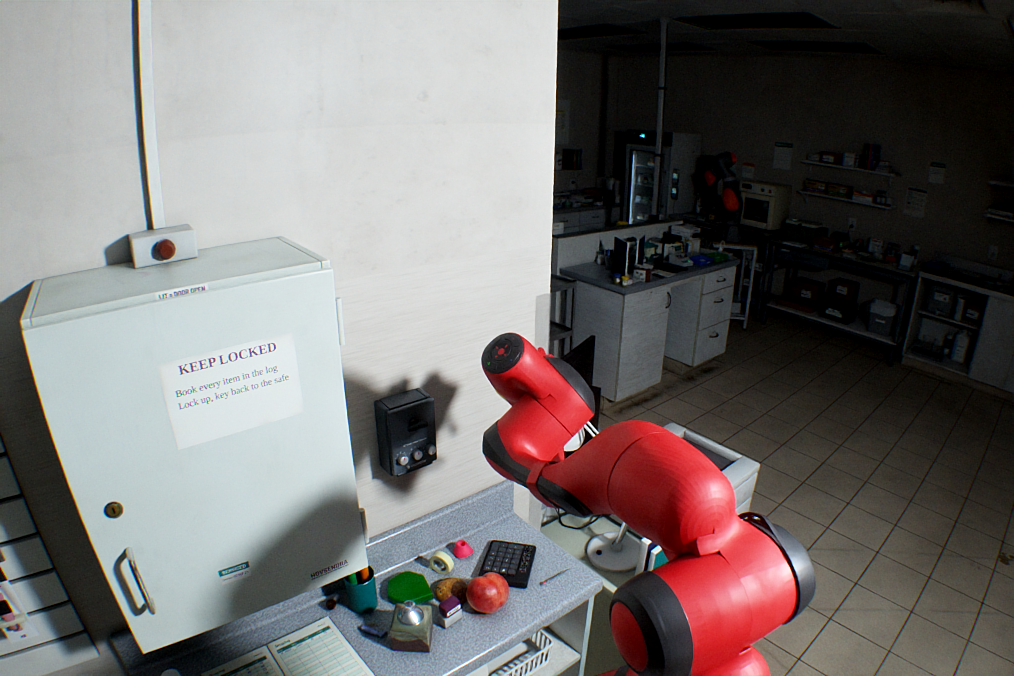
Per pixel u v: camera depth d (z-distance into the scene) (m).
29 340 0.543
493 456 0.804
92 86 0.689
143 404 0.655
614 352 3.762
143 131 0.748
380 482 1.237
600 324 3.811
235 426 0.747
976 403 3.934
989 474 3.014
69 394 0.589
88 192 0.730
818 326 5.624
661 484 0.534
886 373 4.519
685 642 0.446
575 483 0.647
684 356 4.437
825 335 5.379
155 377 0.658
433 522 1.341
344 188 1.007
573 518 1.793
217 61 0.800
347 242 1.041
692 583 0.479
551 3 1.172
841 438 3.551
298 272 0.768
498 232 1.259
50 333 0.559
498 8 1.095
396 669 1.020
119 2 0.674
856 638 2.011
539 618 1.166
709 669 0.473
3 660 0.736
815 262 5.056
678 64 6.492
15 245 0.675
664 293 3.862
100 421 0.621
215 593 0.781
